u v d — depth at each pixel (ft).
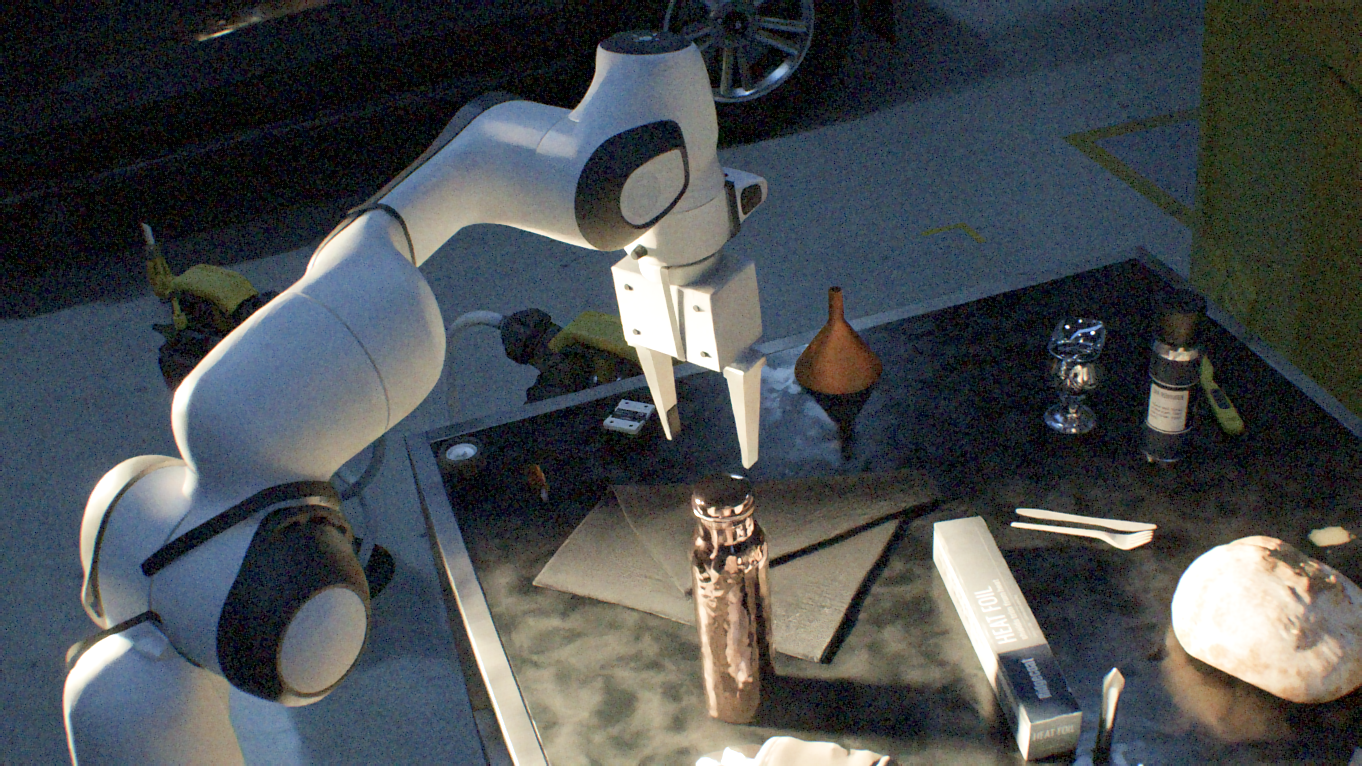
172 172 16.044
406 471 10.788
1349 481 5.511
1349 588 4.611
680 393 6.485
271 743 8.520
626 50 3.478
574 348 7.601
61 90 12.398
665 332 3.976
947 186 13.931
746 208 3.905
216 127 13.274
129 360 12.551
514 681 5.055
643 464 6.067
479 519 5.849
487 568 5.588
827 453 6.017
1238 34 8.960
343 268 2.989
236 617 2.655
